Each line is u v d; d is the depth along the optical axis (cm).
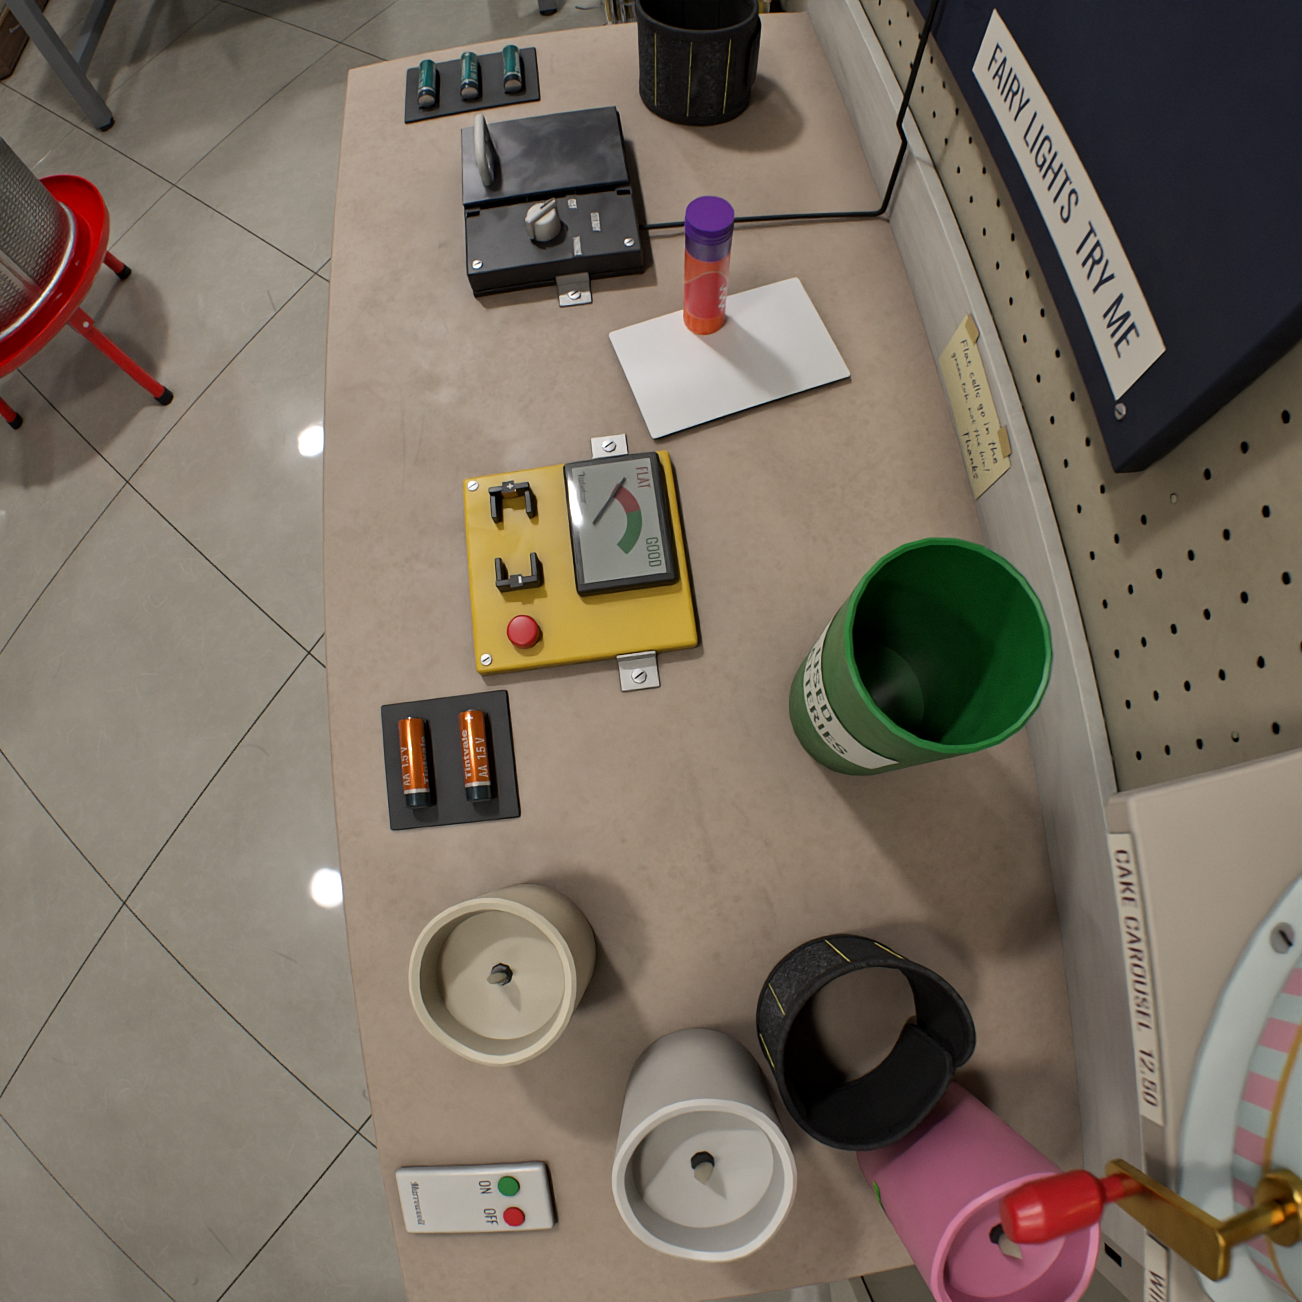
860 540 47.3
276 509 145.9
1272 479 23.6
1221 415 25.7
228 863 130.6
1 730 136.8
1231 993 13.2
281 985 125.6
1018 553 42.7
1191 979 13.5
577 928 38.2
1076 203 29.0
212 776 134.3
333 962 126.6
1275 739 24.9
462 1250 38.1
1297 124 16.5
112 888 129.7
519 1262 38.0
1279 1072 11.8
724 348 49.9
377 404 50.1
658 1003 41.5
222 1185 116.7
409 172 54.9
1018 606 31.0
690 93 52.2
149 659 139.5
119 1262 111.8
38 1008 123.9
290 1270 113.0
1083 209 28.6
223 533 145.0
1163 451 28.8
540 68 57.4
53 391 154.8
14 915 128.1
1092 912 37.8
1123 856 14.7
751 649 45.9
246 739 135.7
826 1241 38.0
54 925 127.8
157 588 142.8
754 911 42.5
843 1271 37.5
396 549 47.7
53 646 140.6
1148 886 14.1
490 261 49.5
